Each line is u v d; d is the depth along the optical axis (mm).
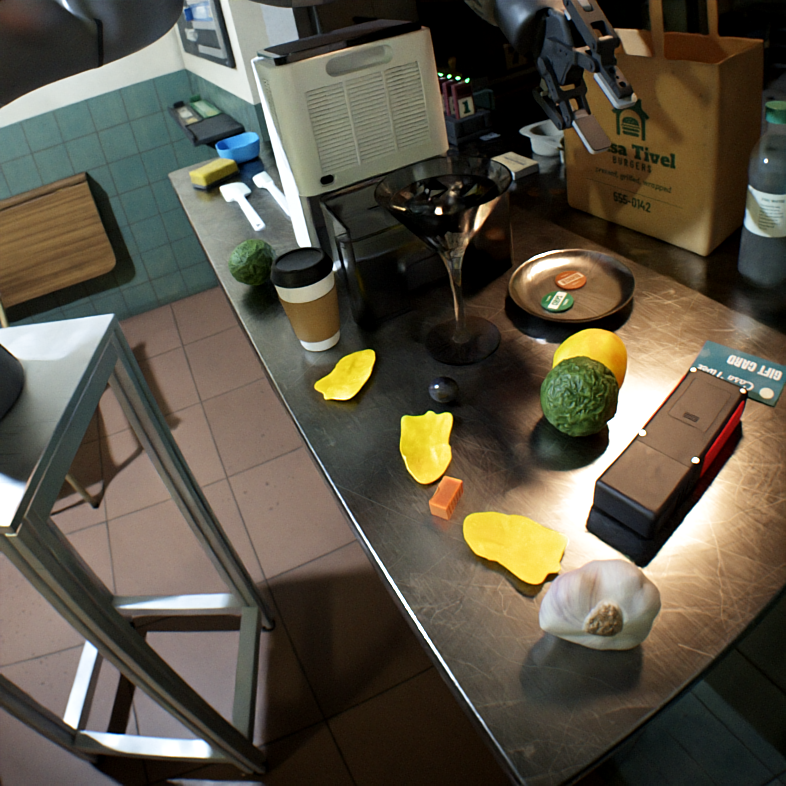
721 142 571
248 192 1076
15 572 1290
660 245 672
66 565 498
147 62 2346
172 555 1322
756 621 225
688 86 573
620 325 513
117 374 795
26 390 644
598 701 217
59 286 2334
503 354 524
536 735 210
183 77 2420
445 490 377
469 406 472
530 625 274
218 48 1481
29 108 2205
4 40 514
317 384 535
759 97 601
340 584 1169
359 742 796
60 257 2307
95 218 2327
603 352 441
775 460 316
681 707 405
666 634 239
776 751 276
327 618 1086
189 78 2391
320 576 1200
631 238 707
